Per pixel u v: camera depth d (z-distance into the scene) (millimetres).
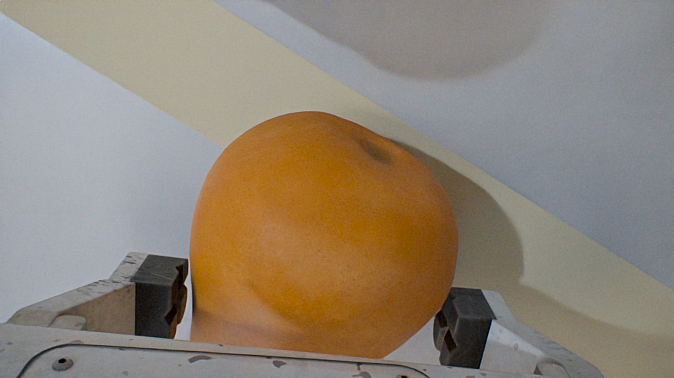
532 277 177
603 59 167
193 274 129
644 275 177
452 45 167
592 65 168
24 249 177
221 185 119
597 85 169
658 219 175
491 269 177
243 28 166
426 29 166
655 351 181
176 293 131
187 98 169
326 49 167
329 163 115
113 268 178
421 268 116
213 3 165
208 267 119
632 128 170
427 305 121
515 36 167
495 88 169
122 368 84
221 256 115
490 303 136
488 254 176
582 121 170
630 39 167
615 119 170
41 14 166
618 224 175
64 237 176
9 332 89
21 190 174
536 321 180
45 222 175
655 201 174
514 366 124
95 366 83
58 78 169
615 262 177
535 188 173
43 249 177
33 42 167
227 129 171
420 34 167
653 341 180
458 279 178
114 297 119
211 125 171
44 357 84
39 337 88
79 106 170
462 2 165
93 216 175
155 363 86
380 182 118
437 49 167
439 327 144
